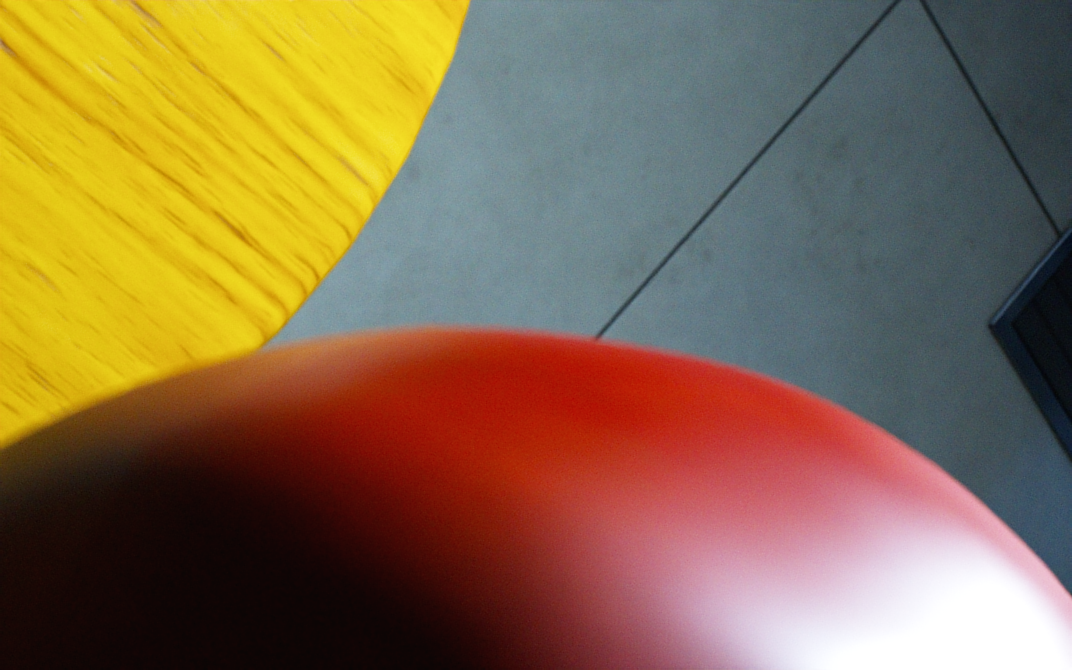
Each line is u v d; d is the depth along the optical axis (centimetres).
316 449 9.9
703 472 10.4
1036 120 176.6
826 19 165.7
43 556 9.7
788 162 166.0
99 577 9.5
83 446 10.2
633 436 10.5
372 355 10.8
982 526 11.5
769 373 168.1
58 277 66.4
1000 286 177.4
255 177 68.9
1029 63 175.4
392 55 70.4
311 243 70.0
